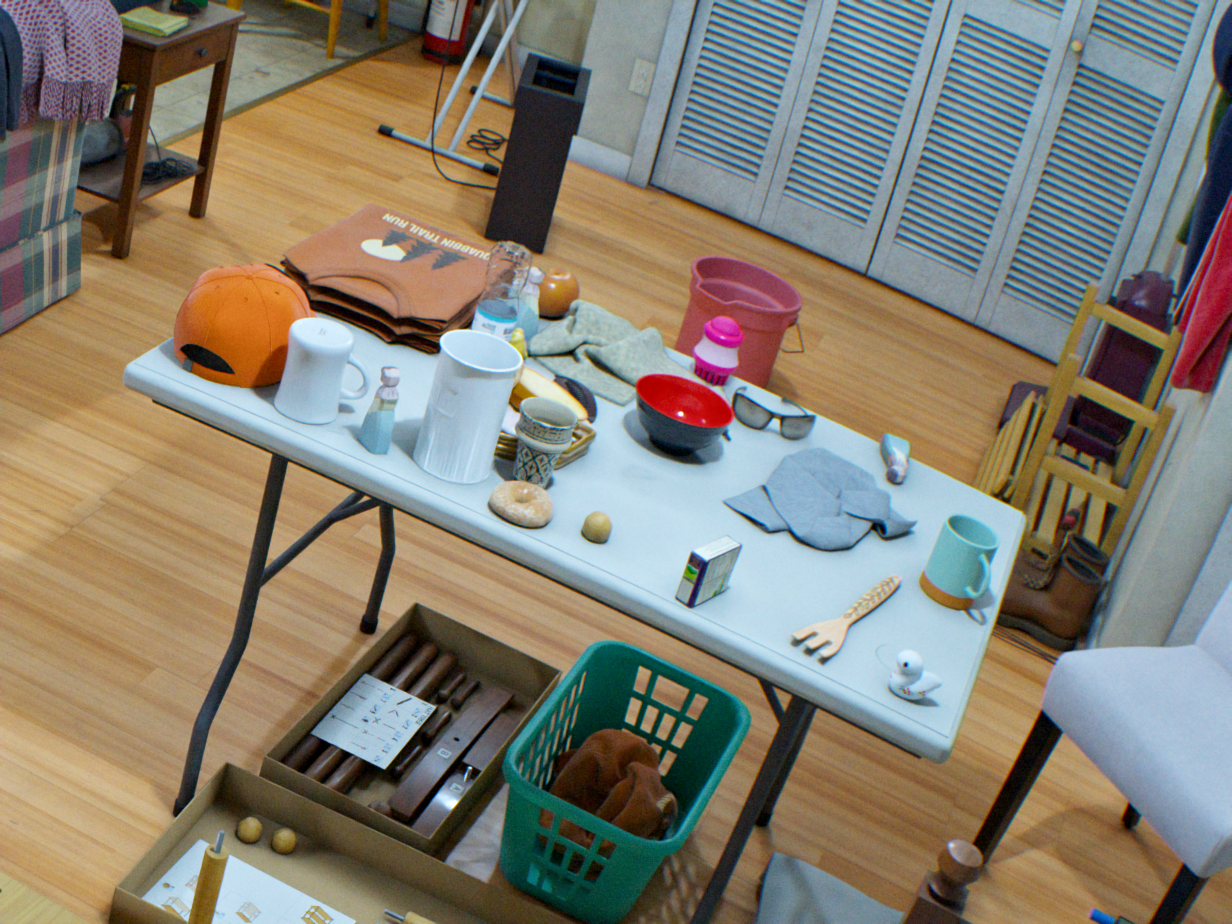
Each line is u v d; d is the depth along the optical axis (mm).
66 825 2943
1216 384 3227
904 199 5120
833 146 5171
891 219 5176
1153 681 2819
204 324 2530
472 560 3699
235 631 2843
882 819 3227
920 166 5053
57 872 2859
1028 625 3801
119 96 4611
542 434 2388
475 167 5454
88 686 3222
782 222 5390
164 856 2897
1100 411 4419
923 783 3331
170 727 3165
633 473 2541
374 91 5879
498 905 2857
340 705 3208
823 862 3110
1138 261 4733
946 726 2172
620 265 5028
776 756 2418
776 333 4396
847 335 4935
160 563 3541
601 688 3182
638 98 5434
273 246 4755
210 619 3421
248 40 6122
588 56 5455
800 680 2228
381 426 2447
